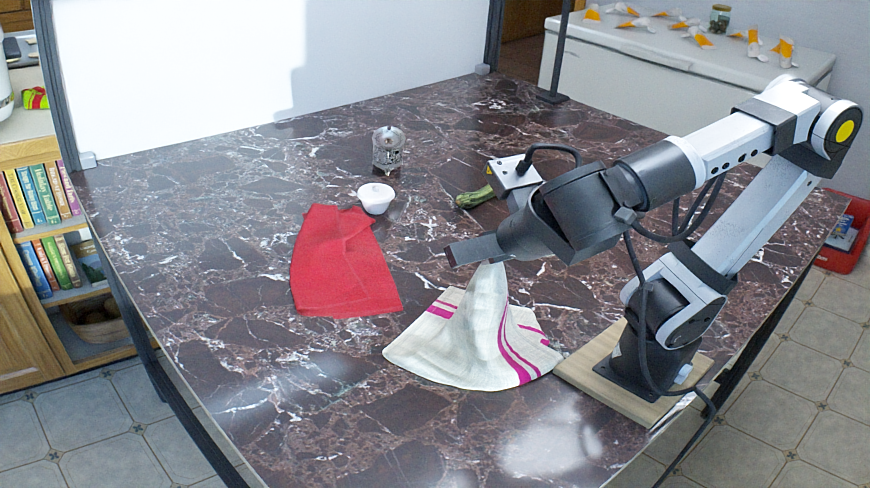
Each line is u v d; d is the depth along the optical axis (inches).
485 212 38.28
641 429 19.89
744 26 91.30
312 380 22.57
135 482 35.88
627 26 85.89
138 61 40.64
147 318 25.01
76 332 47.50
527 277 31.42
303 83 50.88
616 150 47.83
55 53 35.28
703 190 23.38
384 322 27.12
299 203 37.84
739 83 69.36
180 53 42.75
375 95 56.60
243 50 46.27
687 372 21.18
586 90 87.11
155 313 25.49
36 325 40.60
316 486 16.60
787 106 19.46
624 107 82.63
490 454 18.81
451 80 62.20
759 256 32.59
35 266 42.56
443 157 45.76
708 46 78.62
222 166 41.57
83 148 39.03
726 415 47.45
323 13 50.35
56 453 36.77
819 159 19.57
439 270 31.85
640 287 22.27
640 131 51.55
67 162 37.25
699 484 38.79
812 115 19.15
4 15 93.58
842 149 19.52
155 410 45.20
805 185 20.68
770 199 21.04
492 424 20.53
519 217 20.38
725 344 25.02
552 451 18.92
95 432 40.56
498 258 21.59
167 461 39.13
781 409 47.12
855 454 38.93
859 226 76.02
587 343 25.22
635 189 17.78
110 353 47.23
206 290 28.01
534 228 19.18
